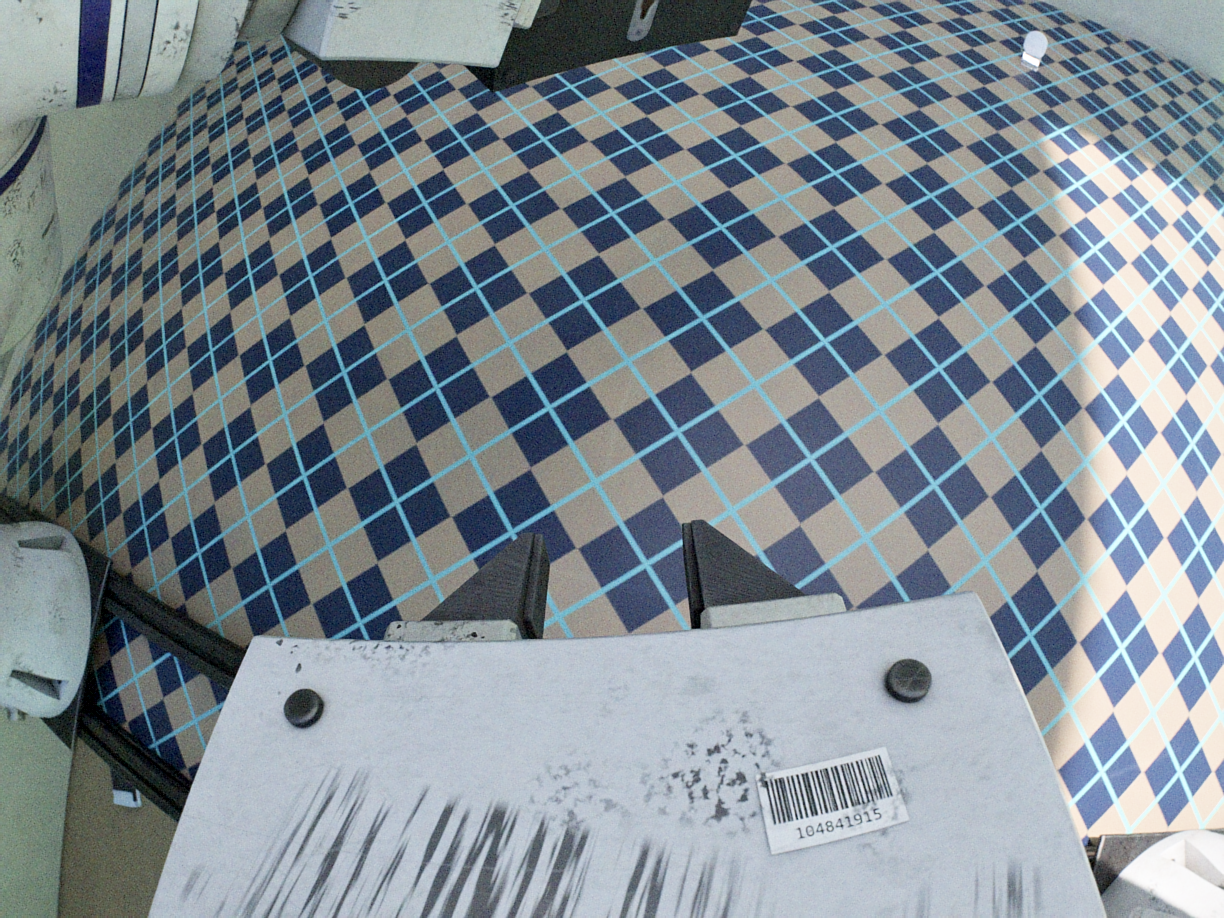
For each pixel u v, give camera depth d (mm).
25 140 112
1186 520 324
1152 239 408
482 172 523
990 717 59
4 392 923
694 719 67
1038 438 369
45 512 486
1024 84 496
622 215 480
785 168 478
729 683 71
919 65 517
